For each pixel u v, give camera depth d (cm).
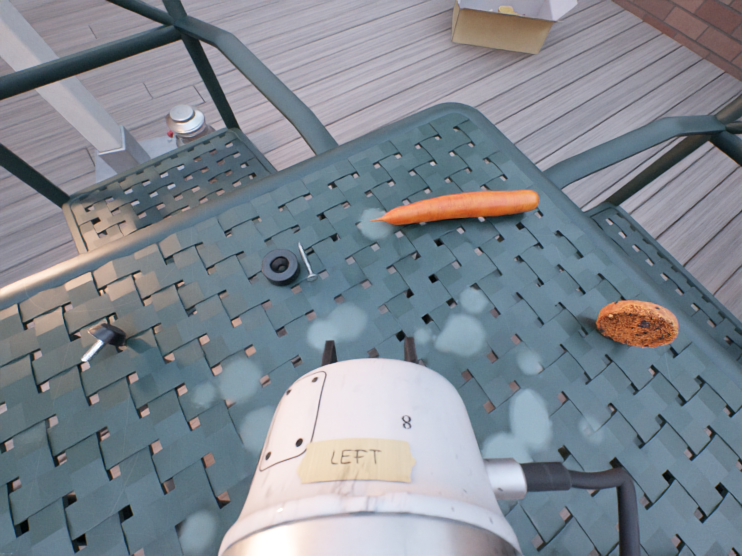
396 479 7.1
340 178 37.3
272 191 35.9
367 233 34.1
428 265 33.2
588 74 167.1
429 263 33.3
